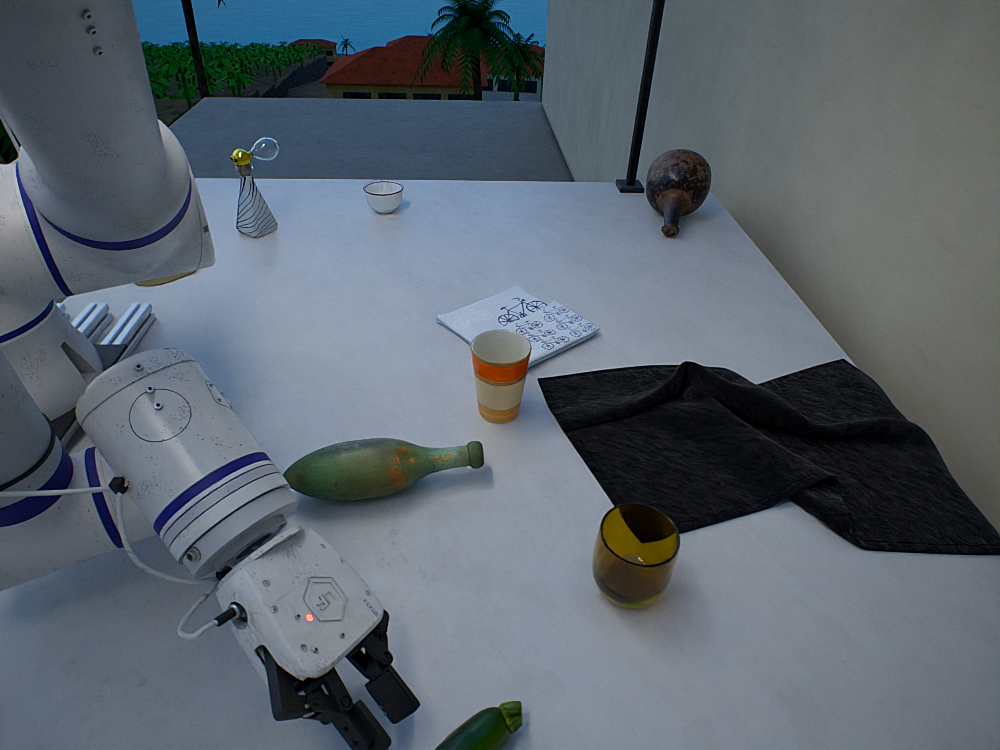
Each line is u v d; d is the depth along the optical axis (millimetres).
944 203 900
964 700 561
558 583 647
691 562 673
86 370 815
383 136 4365
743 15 1524
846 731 537
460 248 1247
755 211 1483
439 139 4350
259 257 1191
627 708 548
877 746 528
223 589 457
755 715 546
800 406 882
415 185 1506
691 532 705
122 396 468
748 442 792
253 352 948
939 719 547
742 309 1096
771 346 1007
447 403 869
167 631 590
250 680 556
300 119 4630
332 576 500
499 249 1249
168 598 617
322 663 443
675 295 1127
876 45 1040
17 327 711
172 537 460
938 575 668
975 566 678
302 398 867
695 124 1847
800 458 769
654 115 2229
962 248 869
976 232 844
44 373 747
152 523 471
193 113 4682
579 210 1418
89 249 667
